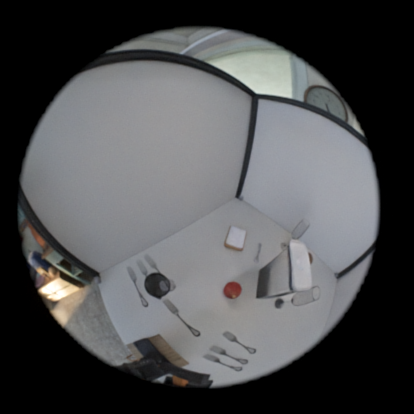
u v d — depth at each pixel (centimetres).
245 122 43.8
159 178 34.8
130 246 40.8
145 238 44.8
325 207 30.7
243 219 65.2
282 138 38.3
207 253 48.6
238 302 30.5
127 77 8.8
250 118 43.7
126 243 38.5
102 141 16.5
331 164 21.2
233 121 39.1
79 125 9.3
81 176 16.5
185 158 36.9
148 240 46.7
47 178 7.5
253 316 24.5
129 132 20.2
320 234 35.6
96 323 31.6
